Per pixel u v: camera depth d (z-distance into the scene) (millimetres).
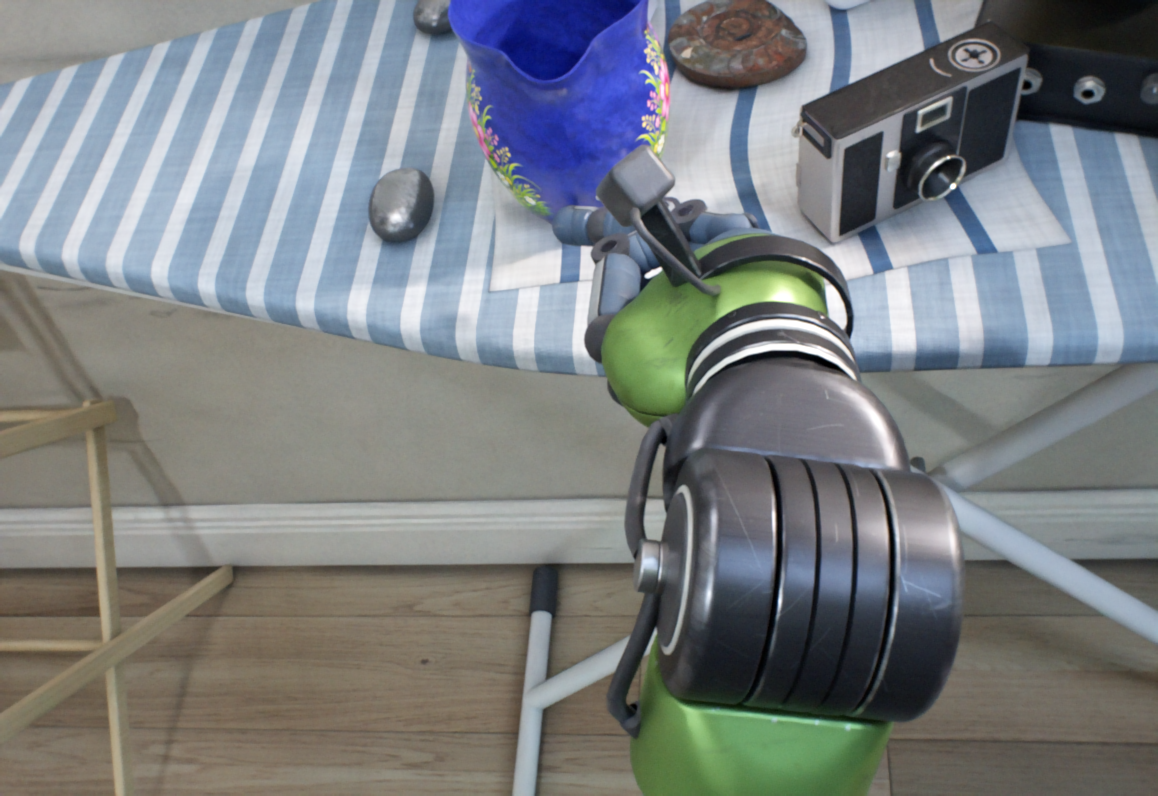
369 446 1394
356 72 757
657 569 347
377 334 631
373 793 1393
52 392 1360
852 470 347
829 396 381
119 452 1445
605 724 1402
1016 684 1357
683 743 357
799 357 399
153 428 1400
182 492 1505
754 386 381
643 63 568
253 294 653
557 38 640
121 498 1528
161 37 967
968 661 1382
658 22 741
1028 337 557
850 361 405
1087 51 598
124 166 735
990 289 575
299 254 663
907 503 335
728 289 428
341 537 1533
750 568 320
